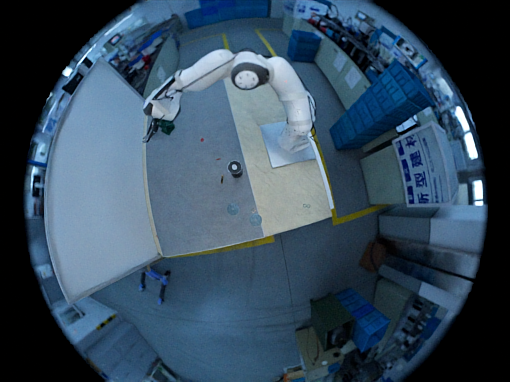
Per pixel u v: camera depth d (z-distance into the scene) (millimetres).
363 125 1027
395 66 309
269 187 892
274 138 887
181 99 912
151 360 1196
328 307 1311
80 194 313
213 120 905
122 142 654
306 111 477
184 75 312
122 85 512
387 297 1225
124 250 563
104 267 376
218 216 885
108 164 530
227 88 916
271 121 906
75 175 277
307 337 1322
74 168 266
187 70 308
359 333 825
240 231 882
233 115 907
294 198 890
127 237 619
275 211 888
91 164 390
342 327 978
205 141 899
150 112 399
